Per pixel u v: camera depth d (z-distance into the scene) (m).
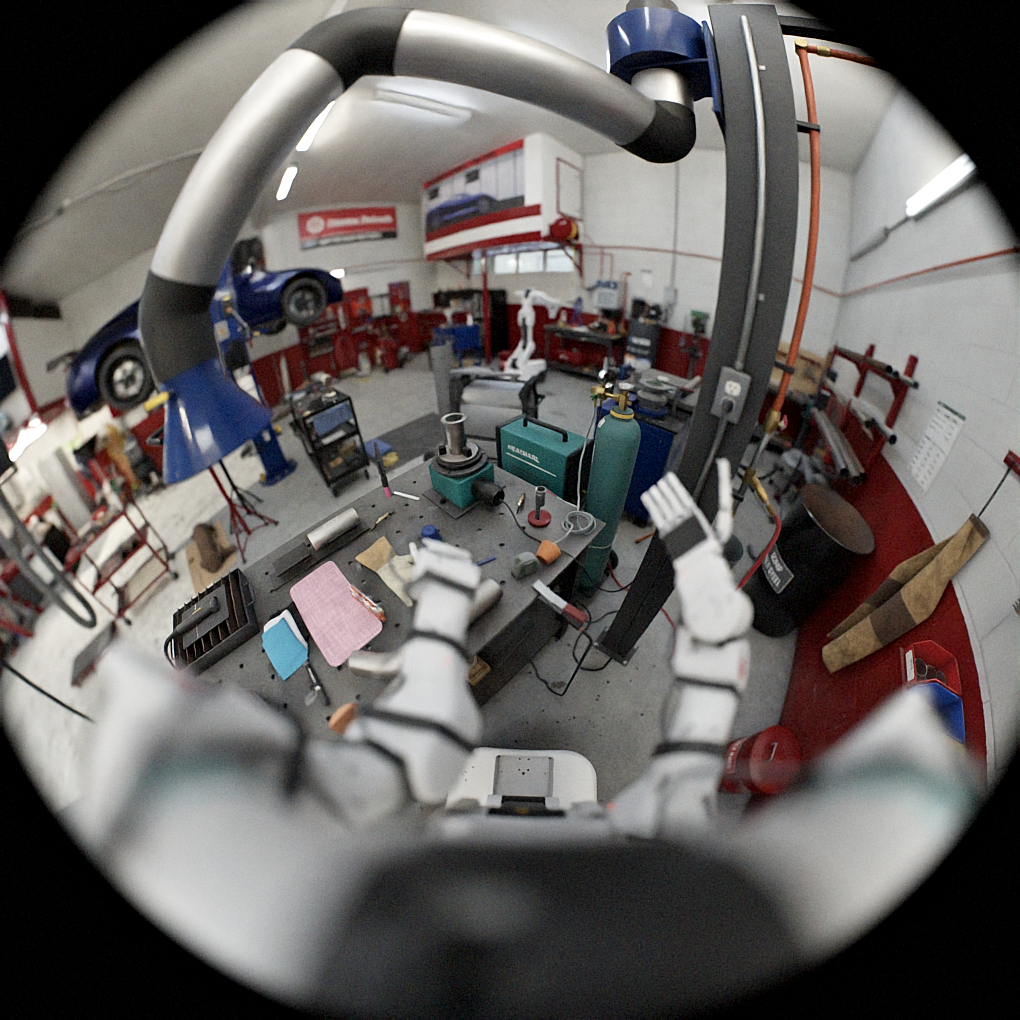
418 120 1.593
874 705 0.376
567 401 4.136
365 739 0.210
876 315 0.976
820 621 1.095
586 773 0.720
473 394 2.350
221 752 0.051
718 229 2.405
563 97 0.215
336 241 4.161
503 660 1.231
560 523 1.007
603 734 1.094
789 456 2.253
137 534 1.228
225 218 0.187
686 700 0.283
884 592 0.557
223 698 0.098
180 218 0.126
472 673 1.098
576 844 0.056
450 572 0.447
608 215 3.267
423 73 0.147
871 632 0.538
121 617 0.952
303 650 0.600
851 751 0.051
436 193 3.692
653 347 3.777
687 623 0.334
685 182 2.218
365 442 3.328
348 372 5.769
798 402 2.519
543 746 1.069
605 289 3.774
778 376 2.947
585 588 1.628
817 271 1.790
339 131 1.370
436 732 0.241
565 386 4.661
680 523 0.449
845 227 1.133
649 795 0.198
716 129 1.183
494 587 0.747
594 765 0.973
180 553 1.815
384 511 1.061
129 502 2.320
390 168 2.767
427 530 0.887
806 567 1.047
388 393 4.713
